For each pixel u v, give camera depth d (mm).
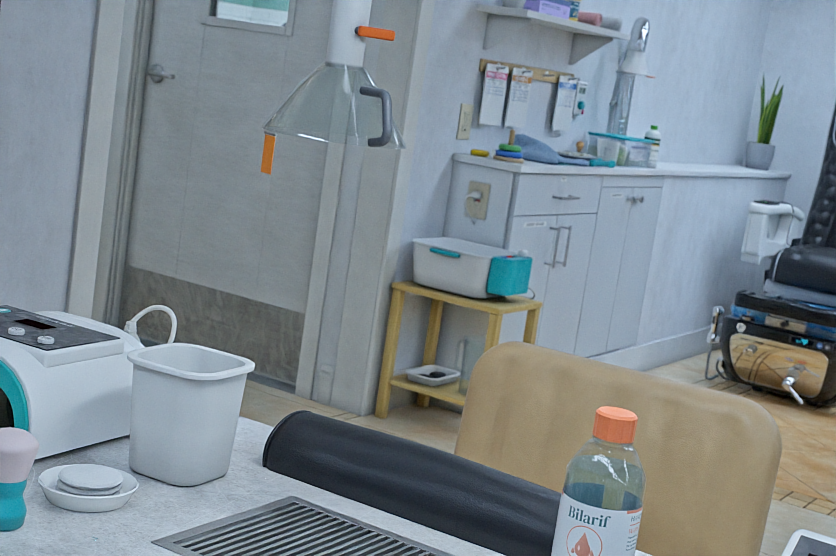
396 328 4332
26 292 3048
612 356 5409
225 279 4737
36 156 2990
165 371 1174
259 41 4593
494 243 4477
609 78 5476
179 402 1178
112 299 4994
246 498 1193
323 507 1195
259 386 4565
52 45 2964
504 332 4567
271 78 4574
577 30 4873
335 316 4419
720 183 6115
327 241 4400
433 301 4546
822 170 6375
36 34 2919
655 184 5449
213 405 1190
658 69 5890
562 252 4829
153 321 4935
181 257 4844
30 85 2934
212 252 4763
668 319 5907
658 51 5848
